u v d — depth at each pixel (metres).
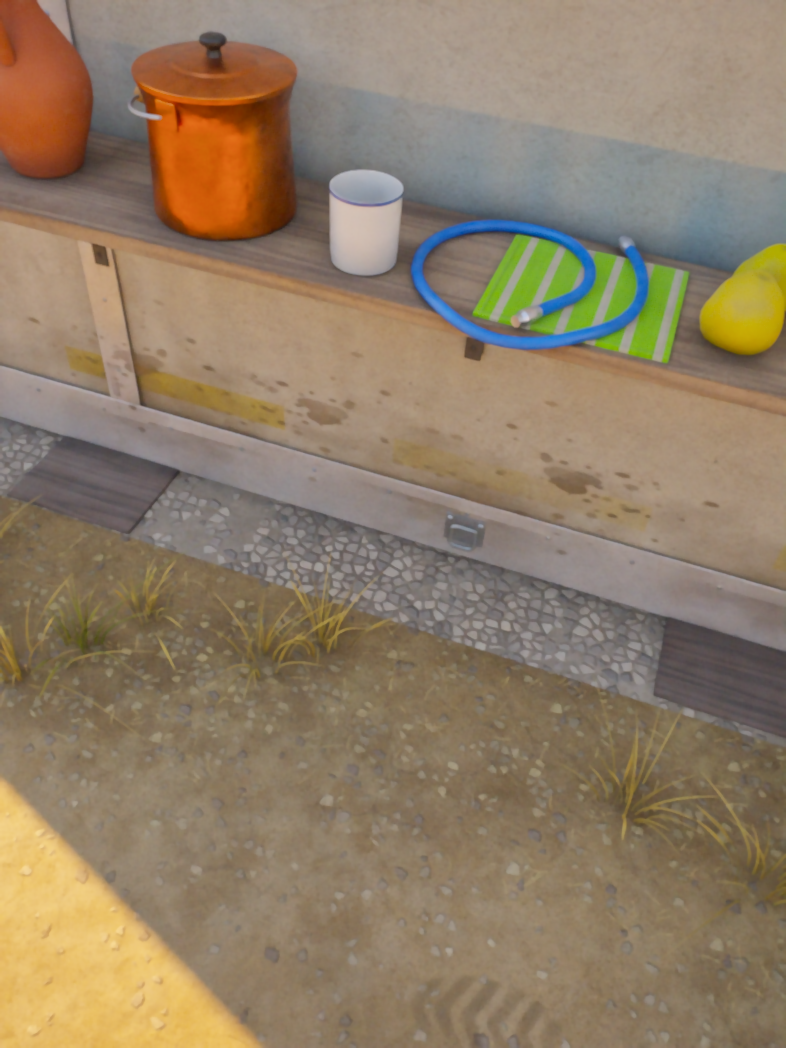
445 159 1.092
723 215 1.026
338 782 1.236
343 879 1.142
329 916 1.108
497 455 1.385
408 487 1.487
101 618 1.411
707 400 1.198
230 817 1.191
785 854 1.136
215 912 1.103
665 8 0.906
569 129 1.018
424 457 1.439
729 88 0.936
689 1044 1.031
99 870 1.131
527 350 0.948
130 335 1.484
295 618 1.330
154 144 0.989
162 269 1.362
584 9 0.931
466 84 1.023
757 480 1.256
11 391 1.678
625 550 1.415
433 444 1.413
